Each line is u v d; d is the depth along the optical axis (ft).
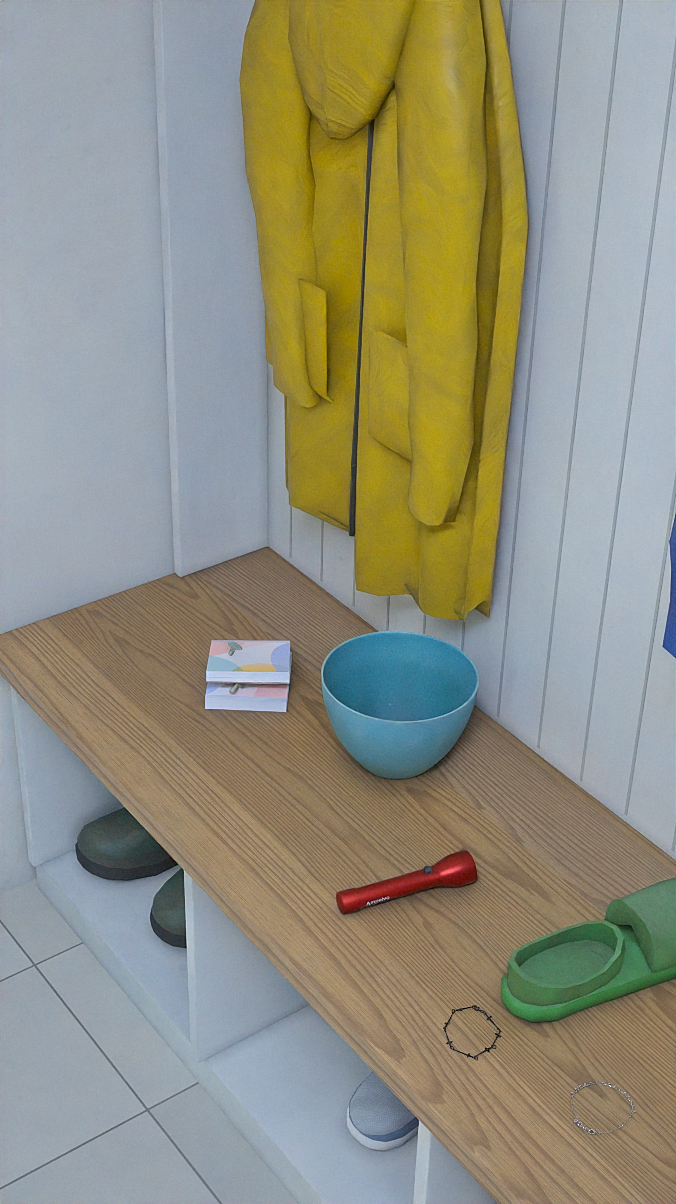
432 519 6.038
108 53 6.333
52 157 6.394
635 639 5.890
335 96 5.601
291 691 6.905
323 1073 6.909
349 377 6.462
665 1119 5.118
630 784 6.168
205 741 6.617
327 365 6.512
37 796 7.703
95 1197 6.616
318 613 7.390
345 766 6.506
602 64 5.162
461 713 6.192
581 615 6.096
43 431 6.949
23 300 6.606
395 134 5.597
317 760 6.533
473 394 5.752
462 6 5.196
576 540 5.985
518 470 6.132
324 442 6.694
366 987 5.545
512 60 5.483
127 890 7.787
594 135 5.285
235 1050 7.001
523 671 6.498
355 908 5.798
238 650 6.913
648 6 4.940
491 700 6.740
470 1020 5.434
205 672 7.003
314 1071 6.917
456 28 5.177
